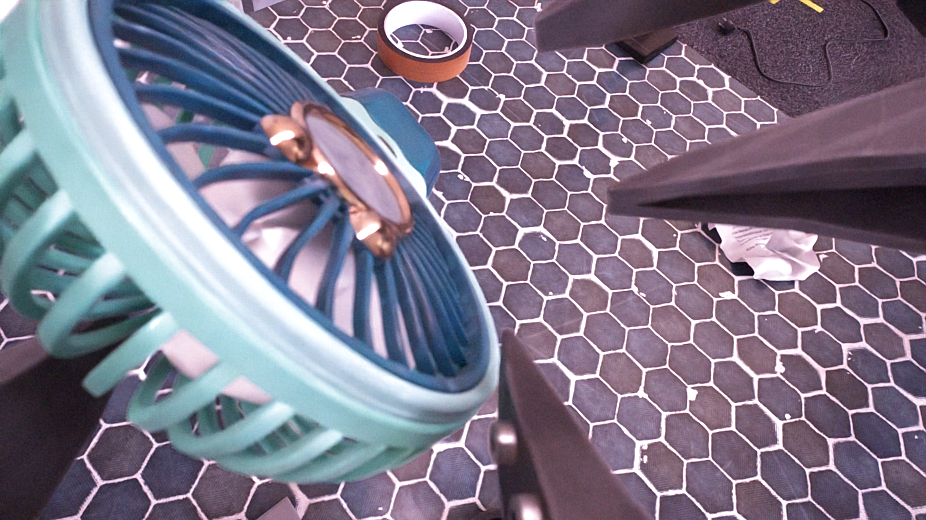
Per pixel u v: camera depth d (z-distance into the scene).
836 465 0.439
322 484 0.382
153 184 0.065
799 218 0.123
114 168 0.066
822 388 0.470
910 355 0.497
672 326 0.479
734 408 0.450
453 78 0.590
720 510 0.410
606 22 0.141
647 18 0.146
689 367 0.462
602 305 0.479
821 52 1.962
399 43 0.604
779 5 2.066
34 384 0.087
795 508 0.419
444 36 0.620
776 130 0.106
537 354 0.449
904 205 0.127
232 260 0.067
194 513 0.365
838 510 0.423
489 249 0.492
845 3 2.116
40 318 0.085
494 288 0.473
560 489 0.070
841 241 0.549
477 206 0.513
